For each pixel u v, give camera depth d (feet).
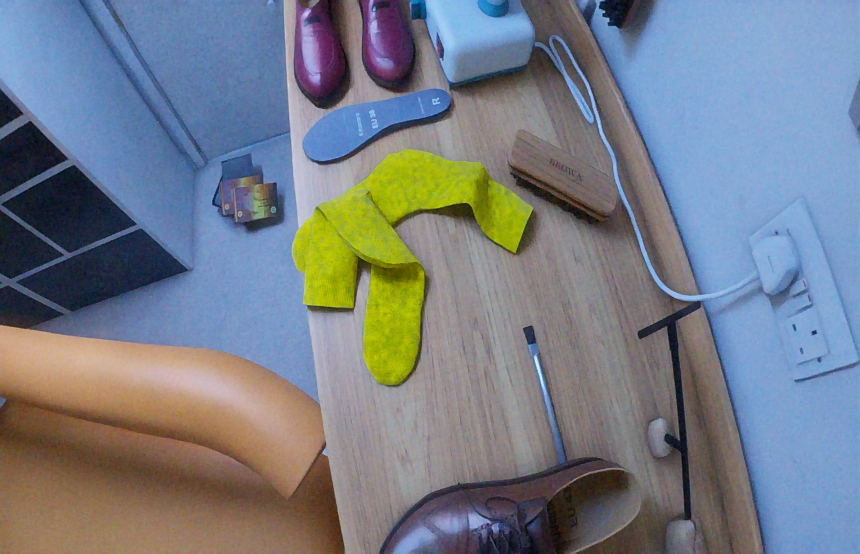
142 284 4.504
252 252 4.727
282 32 3.899
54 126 2.296
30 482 2.394
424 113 1.878
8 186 2.403
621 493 1.322
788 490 1.117
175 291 4.558
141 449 2.607
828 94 0.809
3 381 1.618
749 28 1.034
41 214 2.835
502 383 1.558
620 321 1.636
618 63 1.841
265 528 2.474
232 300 4.546
